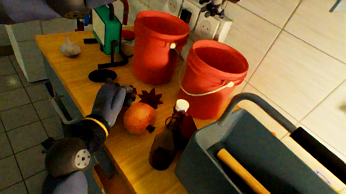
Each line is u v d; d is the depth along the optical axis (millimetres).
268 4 562
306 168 411
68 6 367
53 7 370
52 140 411
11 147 1277
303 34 522
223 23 634
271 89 631
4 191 1105
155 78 676
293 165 431
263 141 474
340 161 281
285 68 581
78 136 371
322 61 510
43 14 363
